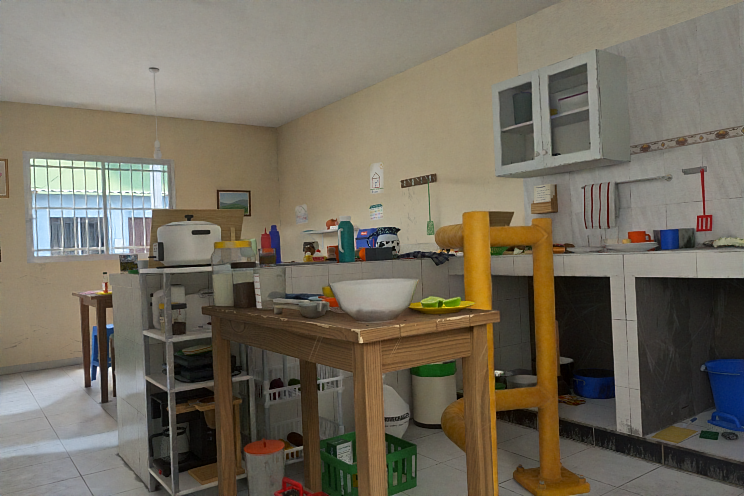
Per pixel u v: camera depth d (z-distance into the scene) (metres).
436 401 3.103
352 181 5.633
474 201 4.321
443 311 1.329
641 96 3.250
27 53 4.146
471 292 1.689
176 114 6.075
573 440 2.832
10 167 5.316
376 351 1.168
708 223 2.984
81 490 2.479
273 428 2.814
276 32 3.959
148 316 2.487
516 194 3.996
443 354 1.291
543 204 3.733
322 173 6.086
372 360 1.162
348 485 2.328
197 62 4.494
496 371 3.619
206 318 2.635
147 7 3.480
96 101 5.454
